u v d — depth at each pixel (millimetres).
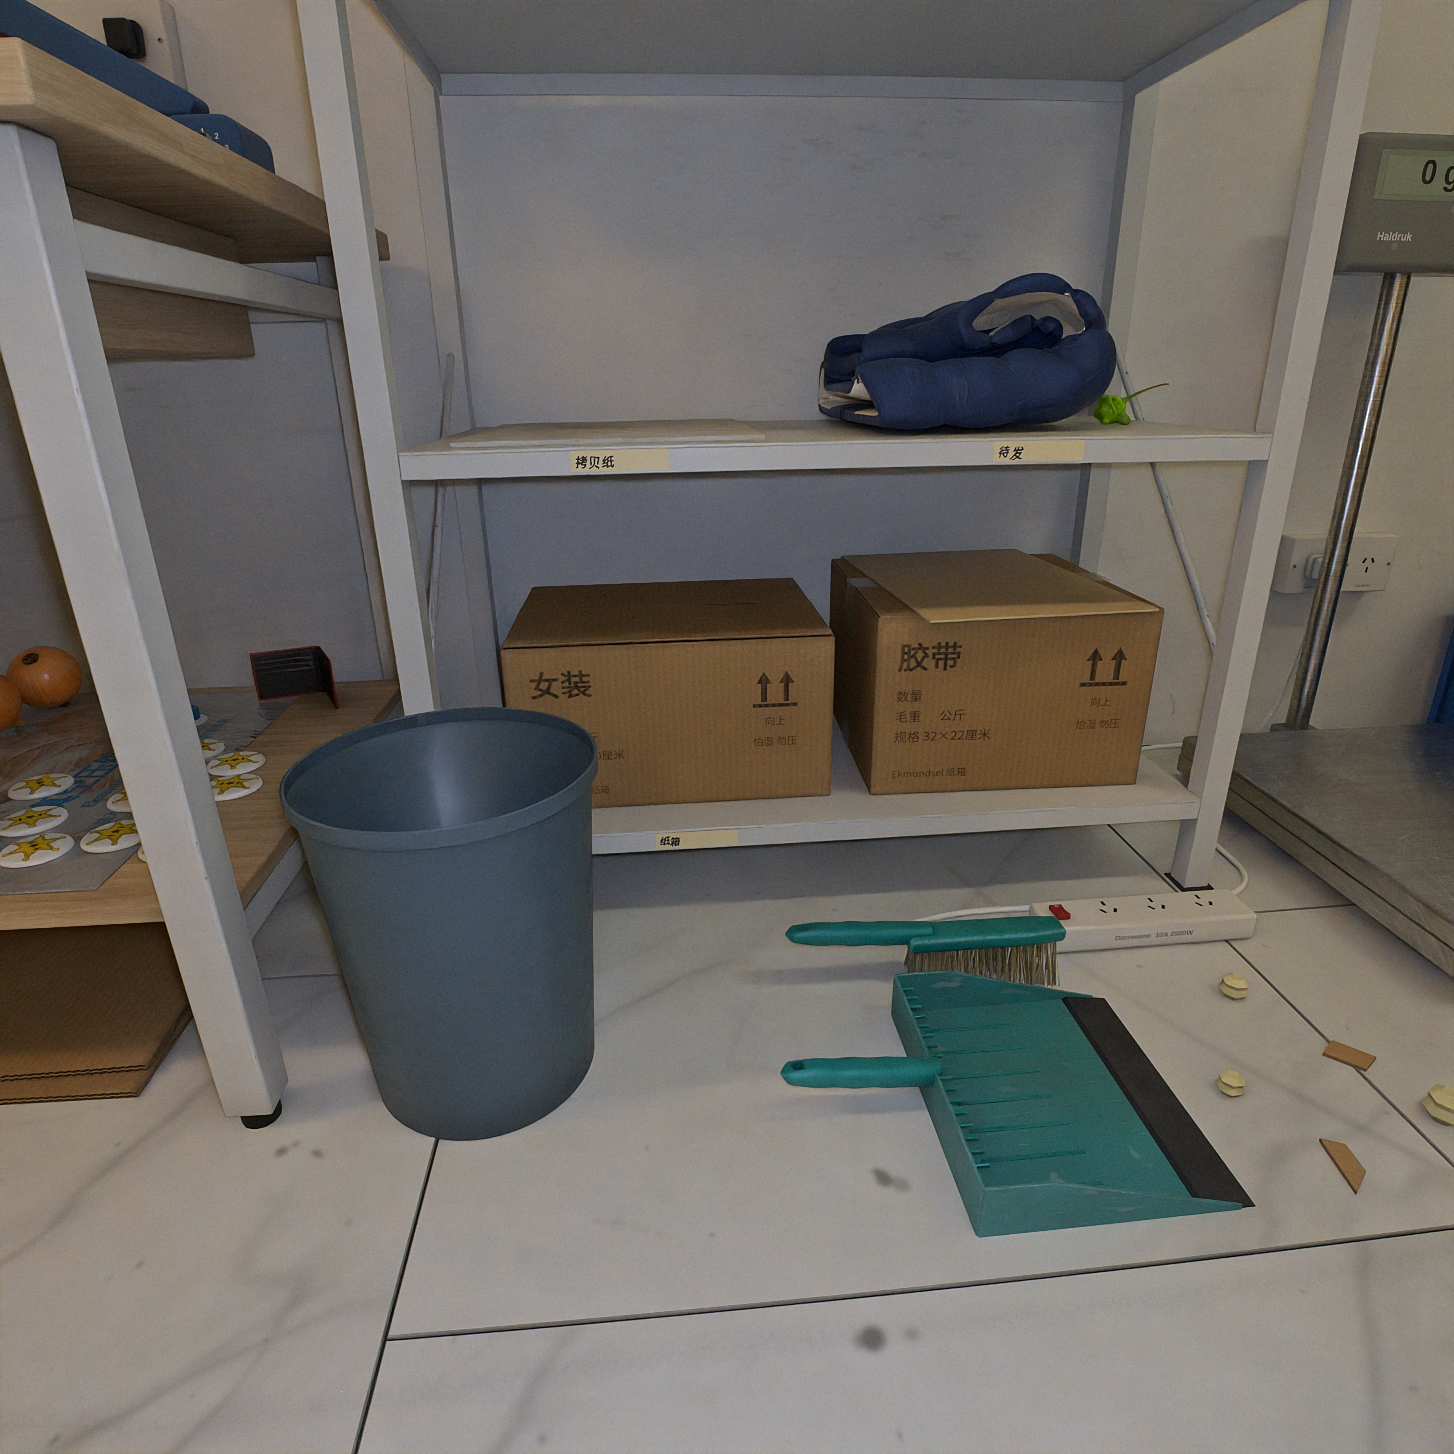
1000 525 1300
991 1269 612
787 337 1180
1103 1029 828
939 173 1123
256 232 852
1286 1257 613
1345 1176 670
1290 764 1190
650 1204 666
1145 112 1073
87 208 645
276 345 1129
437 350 1148
